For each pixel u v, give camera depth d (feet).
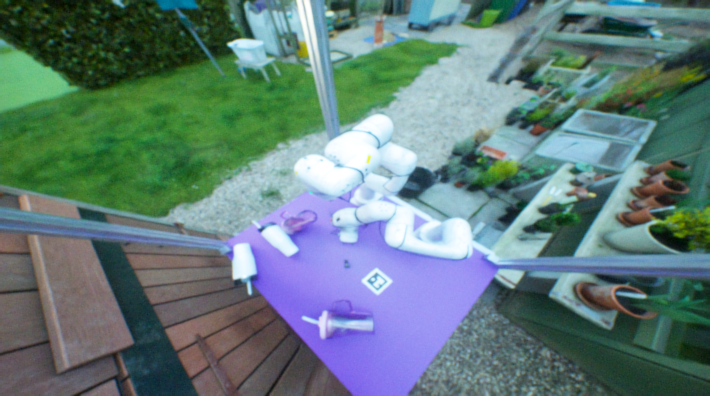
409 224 1.640
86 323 1.405
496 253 3.689
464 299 2.159
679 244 2.459
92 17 9.330
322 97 1.761
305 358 2.915
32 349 1.168
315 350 1.939
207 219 5.992
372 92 10.178
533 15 17.176
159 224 3.357
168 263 2.665
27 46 8.916
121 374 1.372
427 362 1.861
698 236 2.273
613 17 10.773
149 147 7.902
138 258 2.367
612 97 6.512
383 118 1.260
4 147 8.309
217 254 3.897
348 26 16.328
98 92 11.138
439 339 1.960
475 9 16.342
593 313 2.550
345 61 12.419
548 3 7.588
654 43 8.873
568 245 4.554
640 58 11.575
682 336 2.181
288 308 2.159
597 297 2.467
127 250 2.352
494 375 3.773
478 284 2.243
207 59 13.354
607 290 2.375
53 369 1.158
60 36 9.266
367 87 10.461
